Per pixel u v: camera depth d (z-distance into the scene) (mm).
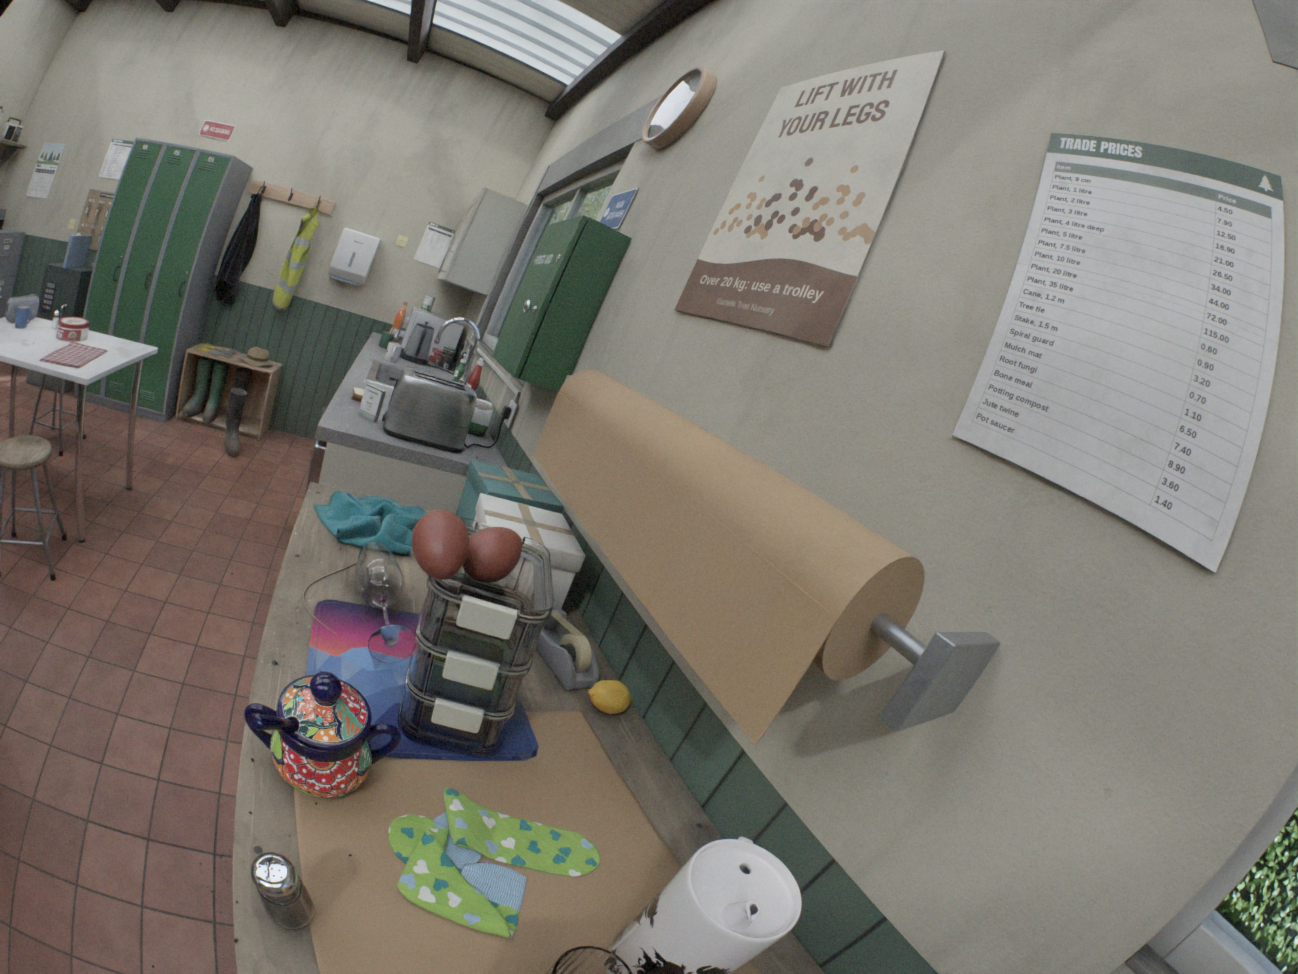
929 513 471
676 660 740
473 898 358
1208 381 238
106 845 453
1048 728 319
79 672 744
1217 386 230
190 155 1592
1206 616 225
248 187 2183
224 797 840
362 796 409
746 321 763
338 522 864
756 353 739
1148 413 289
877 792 436
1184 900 148
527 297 1338
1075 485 343
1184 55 173
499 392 1913
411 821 410
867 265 590
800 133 738
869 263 587
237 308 2521
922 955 320
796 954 410
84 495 1275
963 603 420
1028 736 332
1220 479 227
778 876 345
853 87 641
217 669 1185
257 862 225
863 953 370
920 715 335
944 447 469
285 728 339
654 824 559
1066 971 201
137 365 1378
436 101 2560
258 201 2224
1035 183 390
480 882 381
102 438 1654
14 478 736
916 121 529
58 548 972
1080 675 310
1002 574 394
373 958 253
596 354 1216
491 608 469
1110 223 313
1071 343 357
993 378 426
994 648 371
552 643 797
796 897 318
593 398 788
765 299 736
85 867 355
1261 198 155
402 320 2884
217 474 2133
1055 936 230
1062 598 341
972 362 454
